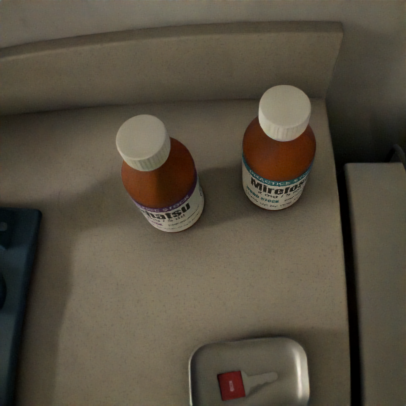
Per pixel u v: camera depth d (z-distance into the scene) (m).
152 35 0.330
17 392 0.327
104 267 0.363
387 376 0.350
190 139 0.402
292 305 0.334
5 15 0.314
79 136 0.418
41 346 0.341
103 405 0.318
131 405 0.316
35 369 0.334
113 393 0.321
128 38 0.332
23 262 0.356
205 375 0.318
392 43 0.343
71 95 0.405
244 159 0.304
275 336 0.326
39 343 0.342
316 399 0.303
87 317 0.348
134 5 0.314
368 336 0.367
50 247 0.376
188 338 0.333
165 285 0.352
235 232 0.363
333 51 0.333
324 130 0.391
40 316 0.352
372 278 0.387
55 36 0.346
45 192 0.398
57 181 0.401
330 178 0.373
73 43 0.337
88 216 0.383
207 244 0.362
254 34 0.320
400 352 0.357
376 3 0.298
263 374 0.310
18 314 0.339
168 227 0.345
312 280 0.340
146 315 0.344
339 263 0.343
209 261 0.356
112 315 0.346
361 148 0.552
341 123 0.489
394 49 0.351
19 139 0.426
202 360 0.322
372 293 0.381
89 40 0.336
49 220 0.386
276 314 0.333
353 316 0.394
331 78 0.372
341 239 0.351
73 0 0.305
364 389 0.349
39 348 0.341
